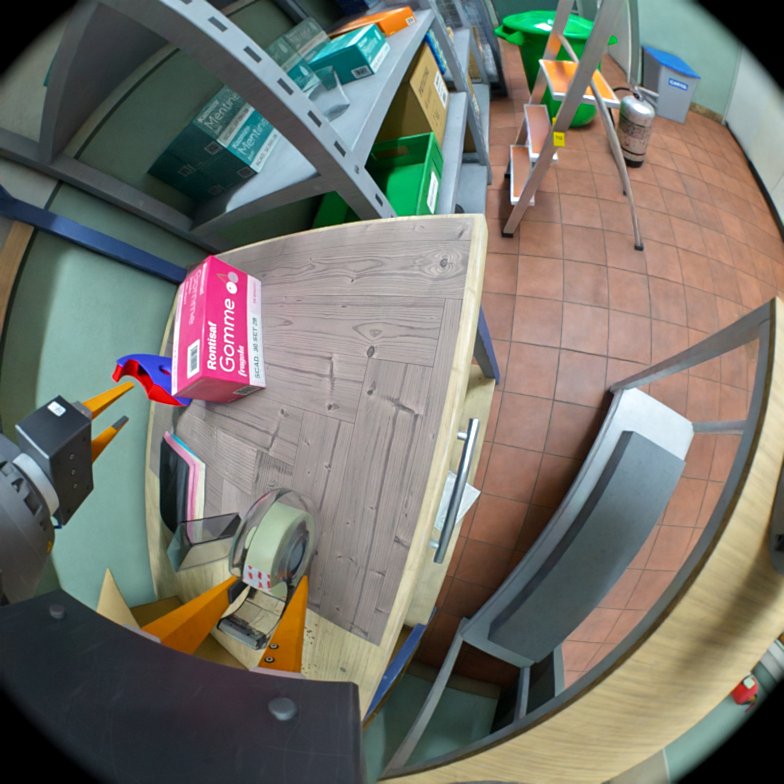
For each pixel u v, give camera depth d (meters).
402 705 0.677
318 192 0.313
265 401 0.308
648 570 0.644
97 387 0.365
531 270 1.039
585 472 0.756
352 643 0.223
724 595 0.089
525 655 0.603
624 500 0.596
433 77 0.530
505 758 0.132
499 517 0.969
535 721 0.155
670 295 0.753
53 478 0.116
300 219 0.769
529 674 0.677
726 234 0.562
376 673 0.205
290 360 0.299
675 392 0.723
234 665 0.278
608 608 0.683
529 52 0.598
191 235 0.448
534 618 0.632
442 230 0.245
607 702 0.115
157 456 0.435
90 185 0.220
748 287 0.513
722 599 0.089
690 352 0.337
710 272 0.640
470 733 0.497
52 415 0.133
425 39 0.502
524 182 0.858
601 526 0.613
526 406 0.992
